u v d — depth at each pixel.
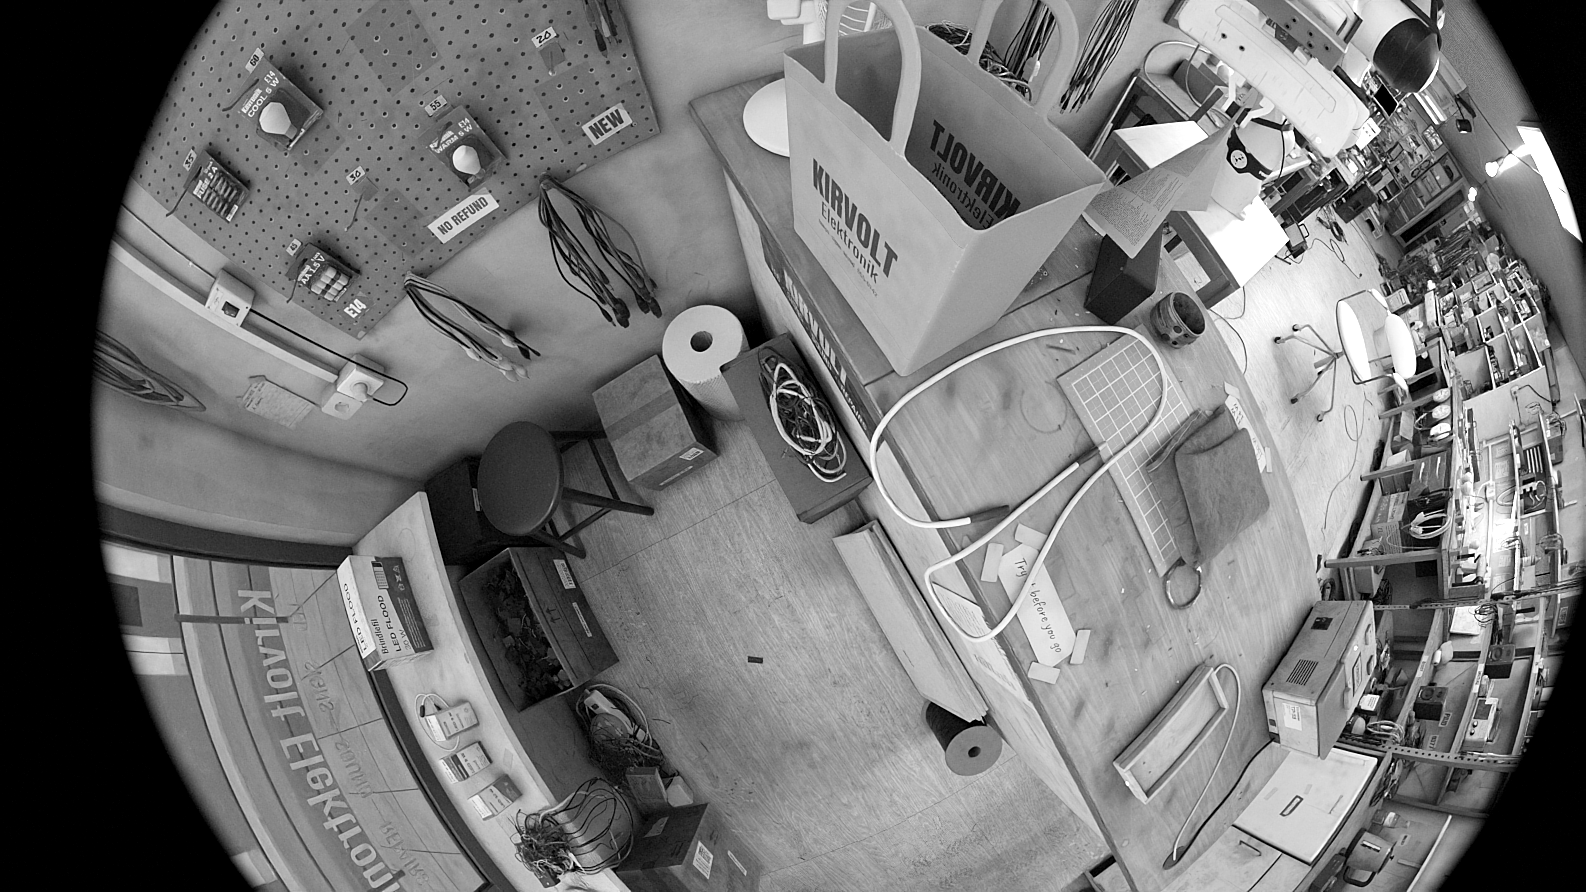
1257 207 0.619
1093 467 0.426
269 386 0.300
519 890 0.404
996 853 1.010
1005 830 1.042
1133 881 0.275
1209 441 0.413
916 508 0.619
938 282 0.270
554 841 0.461
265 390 0.293
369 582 0.484
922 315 0.317
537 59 0.325
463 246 0.490
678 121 0.573
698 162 0.680
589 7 0.286
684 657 1.181
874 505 1.011
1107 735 0.347
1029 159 0.286
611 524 1.272
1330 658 0.272
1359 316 1.917
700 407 1.389
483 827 0.456
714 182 0.748
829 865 0.988
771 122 0.499
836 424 0.791
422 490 0.921
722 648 1.198
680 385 1.326
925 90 0.330
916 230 0.259
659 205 0.724
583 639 1.046
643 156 0.600
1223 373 0.473
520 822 0.486
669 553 1.264
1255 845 0.501
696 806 1.022
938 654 0.950
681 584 1.242
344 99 0.158
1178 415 0.445
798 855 0.996
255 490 0.284
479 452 1.034
